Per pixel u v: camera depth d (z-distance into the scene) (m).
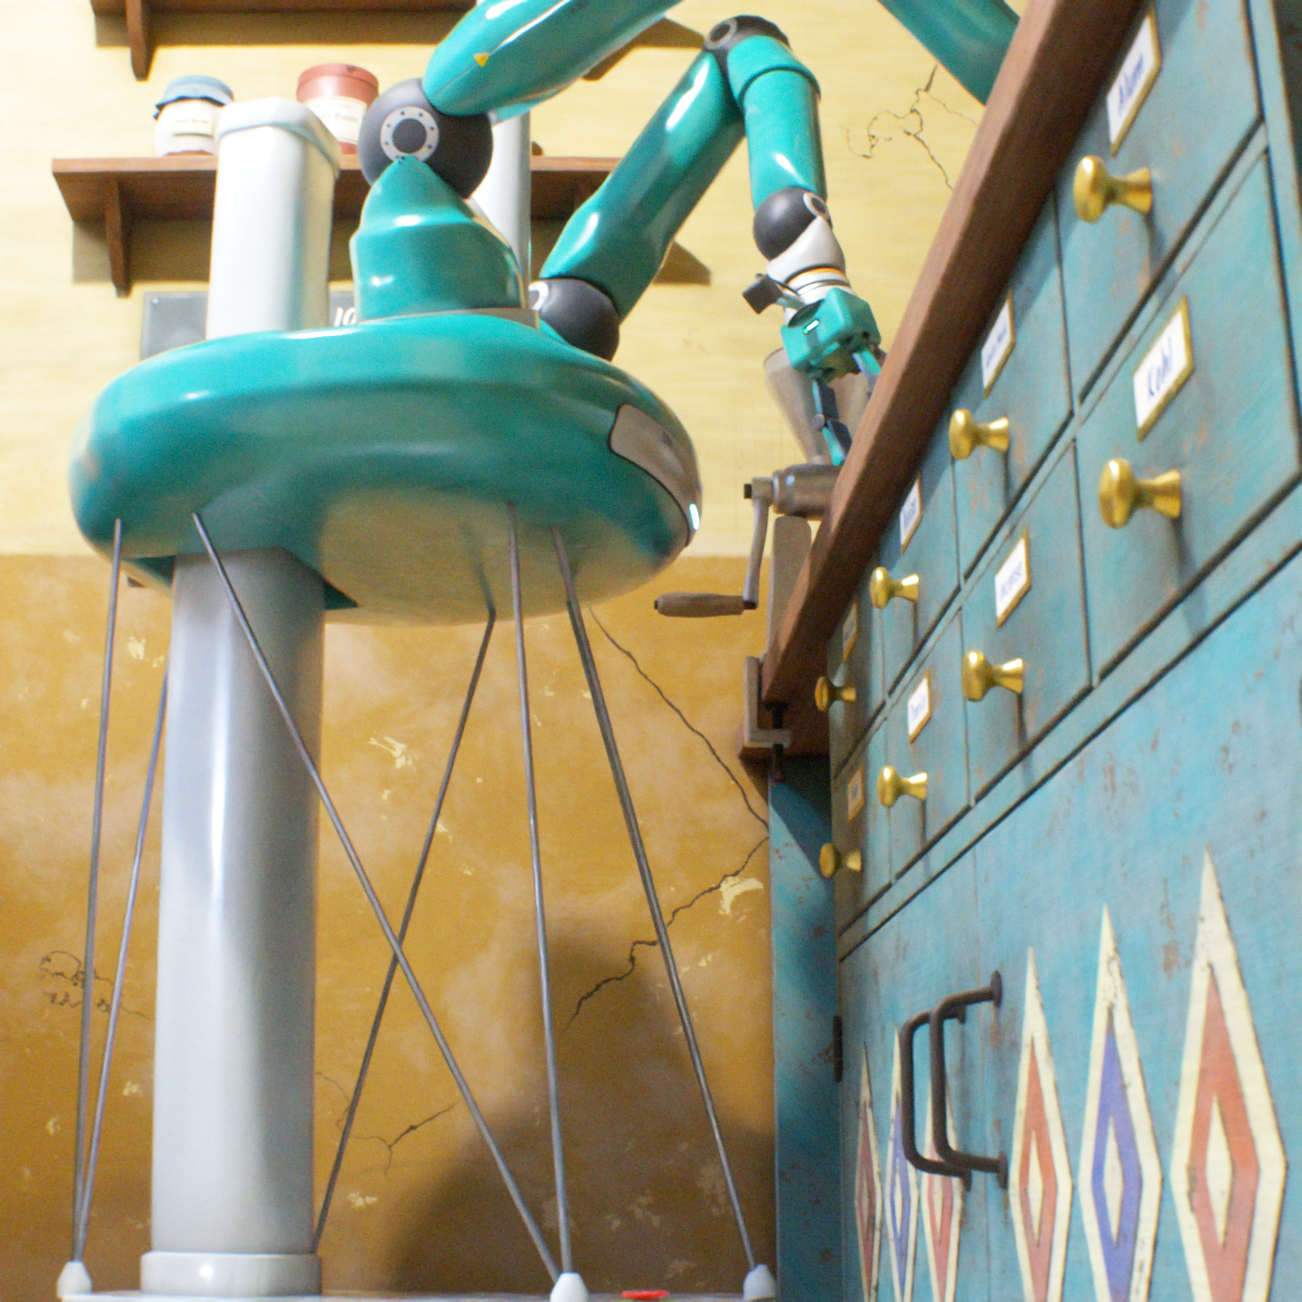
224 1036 1.693
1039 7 0.969
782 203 1.899
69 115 2.645
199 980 1.708
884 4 1.639
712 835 2.452
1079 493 1.051
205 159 2.487
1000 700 1.221
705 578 2.530
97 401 1.706
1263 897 0.772
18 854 2.403
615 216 2.055
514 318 1.675
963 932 1.330
